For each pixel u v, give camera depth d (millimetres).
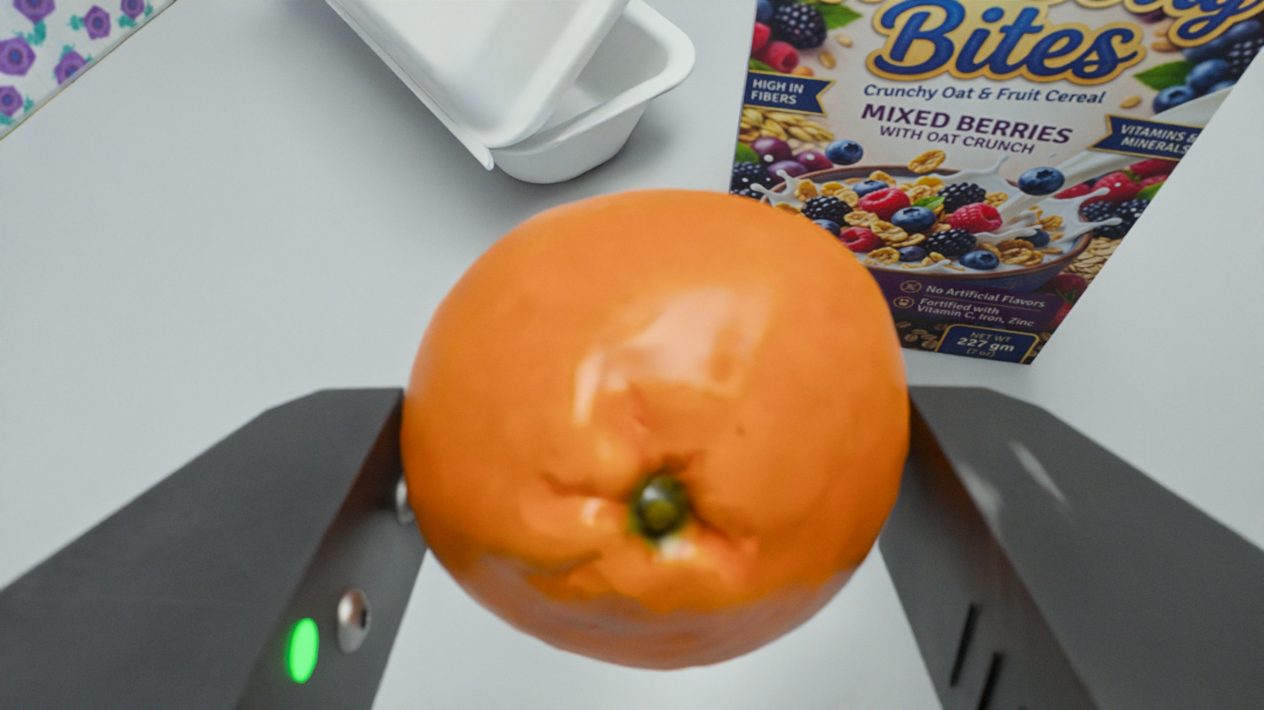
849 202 289
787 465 73
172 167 410
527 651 279
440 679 274
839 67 244
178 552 71
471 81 316
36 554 294
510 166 386
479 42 309
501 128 331
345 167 412
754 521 73
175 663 60
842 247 89
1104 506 77
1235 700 57
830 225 299
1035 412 93
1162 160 252
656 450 72
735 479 71
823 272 80
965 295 319
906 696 273
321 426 91
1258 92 463
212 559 70
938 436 88
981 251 298
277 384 338
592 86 438
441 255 380
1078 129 248
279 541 73
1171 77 229
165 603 66
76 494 308
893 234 298
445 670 275
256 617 64
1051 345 357
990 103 246
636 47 404
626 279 76
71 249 378
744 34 481
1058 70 233
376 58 462
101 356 344
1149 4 213
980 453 85
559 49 319
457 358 80
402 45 331
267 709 61
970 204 280
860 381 78
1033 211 278
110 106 436
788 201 293
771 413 72
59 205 394
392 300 364
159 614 64
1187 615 64
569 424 71
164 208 394
